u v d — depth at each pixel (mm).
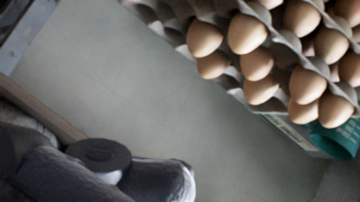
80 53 1401
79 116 1406
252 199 1569
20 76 1356
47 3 1169
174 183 201
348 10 998
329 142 1399
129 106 1447
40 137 170
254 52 992
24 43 1157
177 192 201
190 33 1027
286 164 1600
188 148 1503
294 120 1046
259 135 1569
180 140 1495
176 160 211
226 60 1084
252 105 1207
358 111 998
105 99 1426
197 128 1509
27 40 1159
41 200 153
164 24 1089
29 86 1364
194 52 1030
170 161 205
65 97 1393
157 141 1474
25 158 157
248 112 1556
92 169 197
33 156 158
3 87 1148
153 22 1122
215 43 1028
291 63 989
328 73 982
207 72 1081
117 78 1434
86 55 1406
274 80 1065
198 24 1023
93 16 1408
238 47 942
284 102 1123
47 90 1378
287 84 1058
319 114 999
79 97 1405
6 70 1148
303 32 967
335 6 1014
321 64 977
